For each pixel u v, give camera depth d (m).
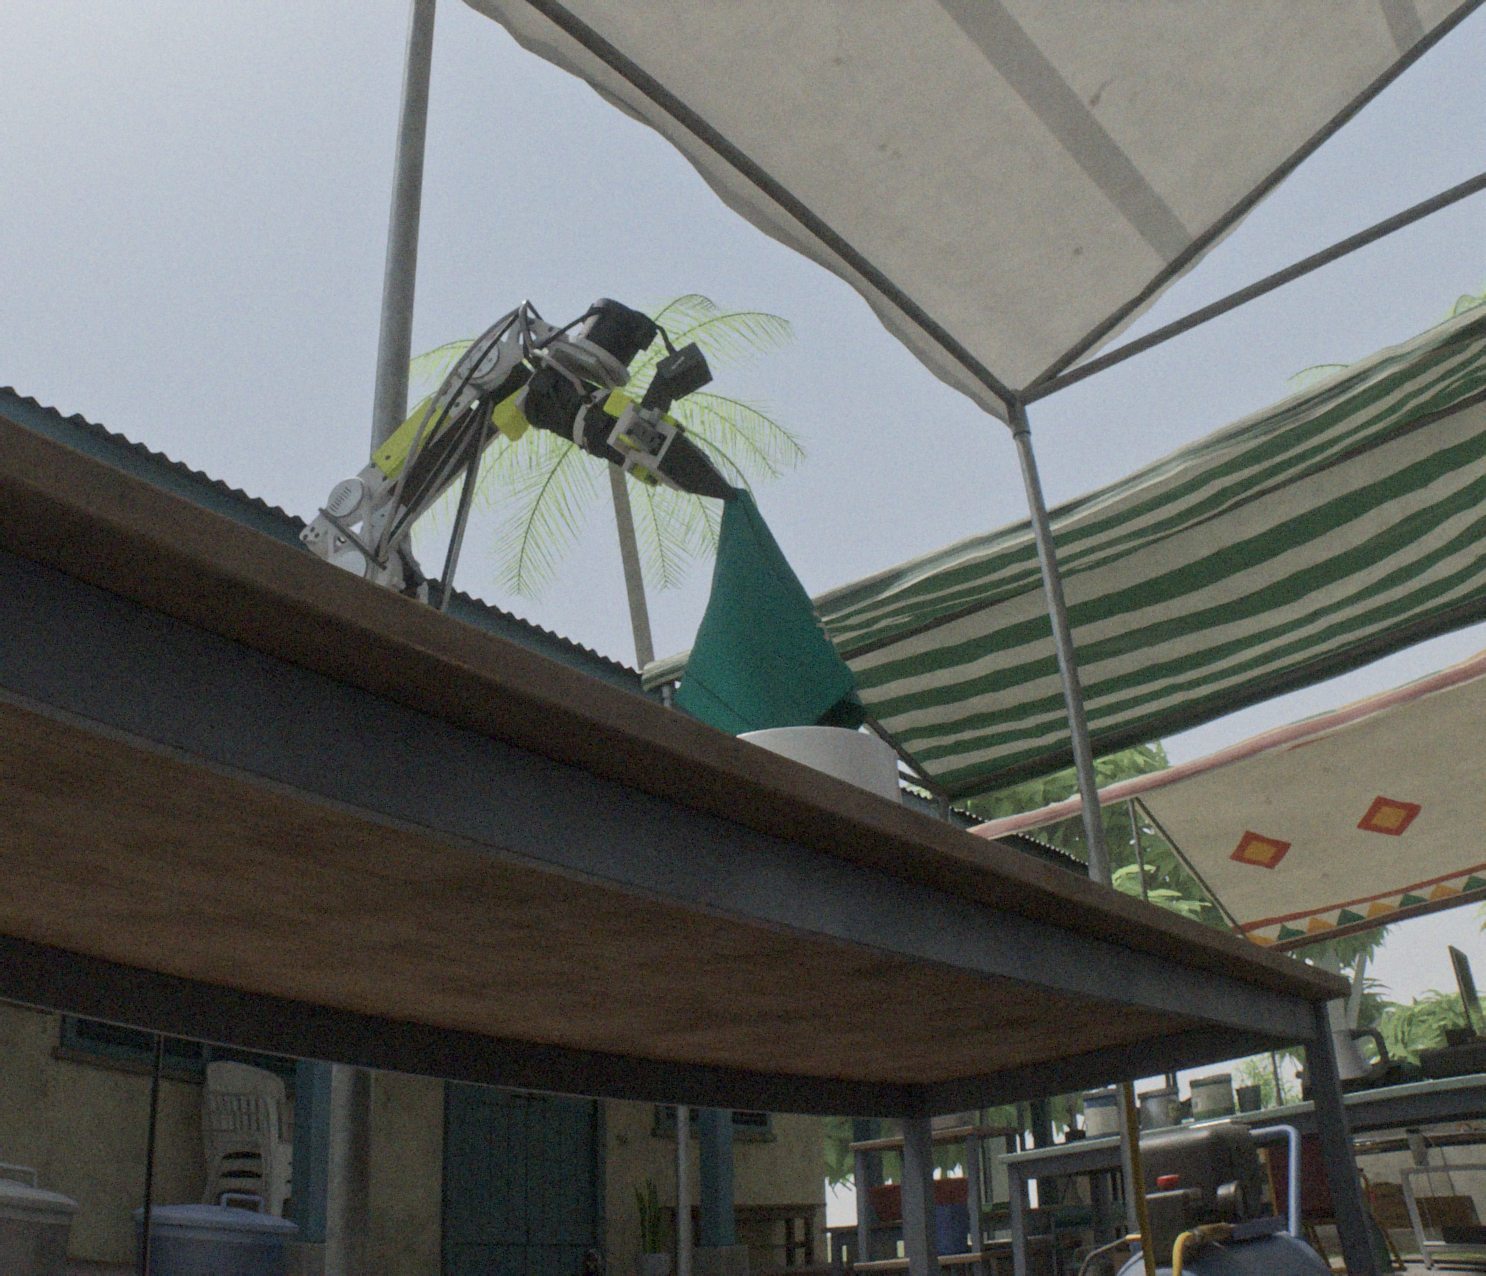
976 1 2.470
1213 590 4.336
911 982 1.054
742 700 1.025
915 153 2.759
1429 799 8.178
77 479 0.419
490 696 0.534
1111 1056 1.539
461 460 1.347
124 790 0.641
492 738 0.569
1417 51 2.816
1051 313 3.213
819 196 2.855
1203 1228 1.626
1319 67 2.801
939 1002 1.145
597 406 1.228
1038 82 2.637
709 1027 1.208
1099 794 6.187
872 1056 1.431
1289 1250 1.810
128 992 0.998
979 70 2.592
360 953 0.933
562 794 0.586
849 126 2.674
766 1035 1.261
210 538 0.450
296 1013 1.101
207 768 0.472
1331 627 4.365
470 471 1.254
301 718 0.500
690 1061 1.405
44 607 0.438
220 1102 5.784
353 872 0.751
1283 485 4.009
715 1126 5.588
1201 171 2.947
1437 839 8.504
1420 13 2.810
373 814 0.512
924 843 0.718
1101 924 0.911
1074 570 4.325
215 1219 3.119
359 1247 1.162
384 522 1.368
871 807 0.690
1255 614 4.333
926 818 0.729
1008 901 0.833
